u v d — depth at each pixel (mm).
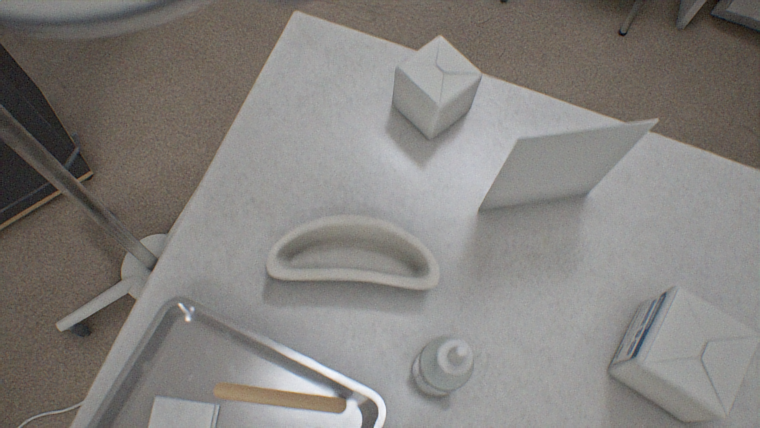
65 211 1547
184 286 682
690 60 1838
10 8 231
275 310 677
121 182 1586
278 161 747
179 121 1664
